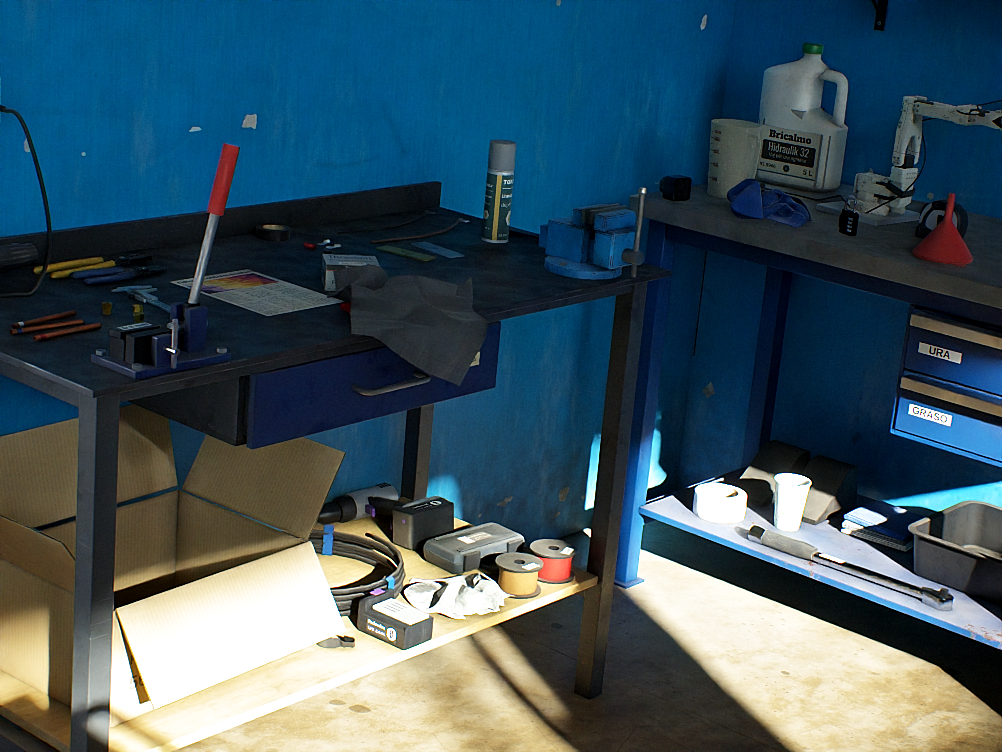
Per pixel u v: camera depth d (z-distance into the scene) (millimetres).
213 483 3325
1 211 3104
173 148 3339
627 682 3810
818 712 3757
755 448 4575
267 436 2876
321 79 3562
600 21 4140
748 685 3846
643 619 4112
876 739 3668
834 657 4011
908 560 4068
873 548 4118
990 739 3712
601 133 4244
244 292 3094
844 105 4207
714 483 4278
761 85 4491
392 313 3001
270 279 3187
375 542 3584
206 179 3413
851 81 4332
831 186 4248
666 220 3987
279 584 3093
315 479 3216
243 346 2805
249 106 3446
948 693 3892
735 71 4533
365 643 3277
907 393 3721
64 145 3164
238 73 3407
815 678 3905
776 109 4249
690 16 4382
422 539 3693
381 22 3642
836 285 4445
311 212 3596
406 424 3931
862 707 3796
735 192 3971
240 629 3005
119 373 2631
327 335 2899
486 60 3895
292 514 3215
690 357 4748
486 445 4220
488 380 3242
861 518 4168
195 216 3383
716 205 4017
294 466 3247
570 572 3646
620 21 4193
